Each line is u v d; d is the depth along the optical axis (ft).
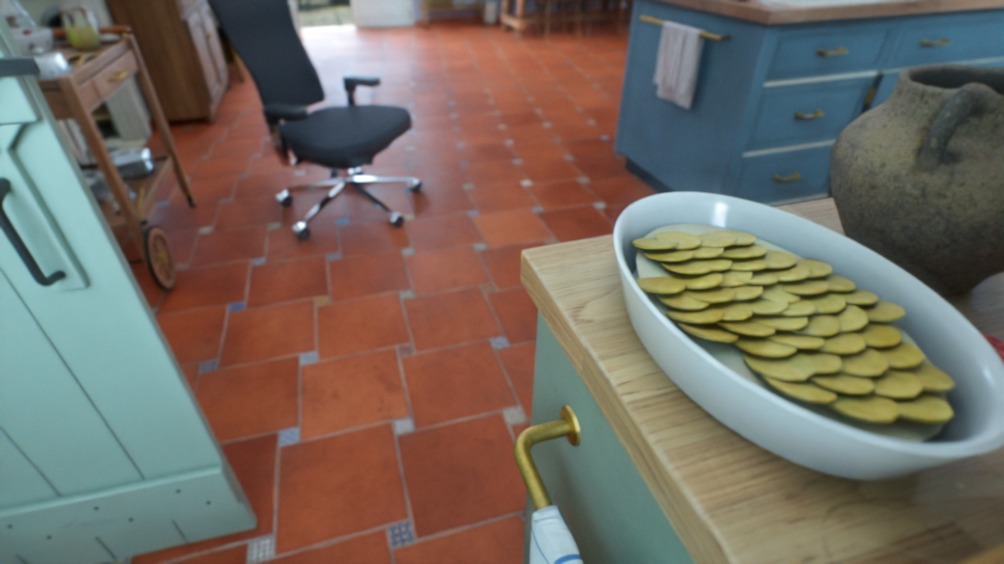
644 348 1.274
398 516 4.045
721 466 0.995
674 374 1.140
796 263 1.362
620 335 1.315
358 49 19.348
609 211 8.265
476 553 3.799
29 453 3.022
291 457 4.509
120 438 3.125
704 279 1.276
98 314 2.635
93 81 5.699
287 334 5.876
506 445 4.585
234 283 6.736
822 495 0.942
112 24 10.597
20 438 2.947
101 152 5.578
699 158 7.429
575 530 1.757
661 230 1.538
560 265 1.588
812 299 1.217
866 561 0.844
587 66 16.533
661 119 8.138
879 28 6.412
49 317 2.580
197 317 6.155
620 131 9.361
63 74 5.185
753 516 0.911
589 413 1.446
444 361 5.479
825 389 0.979
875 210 1.333
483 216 8.182
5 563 3.491
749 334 1.093
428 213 8.295
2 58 1.886
